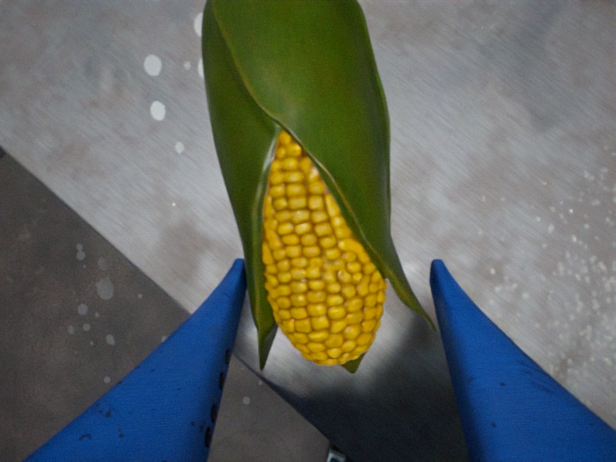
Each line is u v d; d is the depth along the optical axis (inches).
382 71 9.13
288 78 5.21
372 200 5.44
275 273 5.52
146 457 3.89
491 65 9.05
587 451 3.82
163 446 3.98
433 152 8.91
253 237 5.47
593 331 8.43
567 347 8.42
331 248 5.32
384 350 8.55
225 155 5.76
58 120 9.29
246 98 5.37
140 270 8.92
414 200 8.82
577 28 9.06
